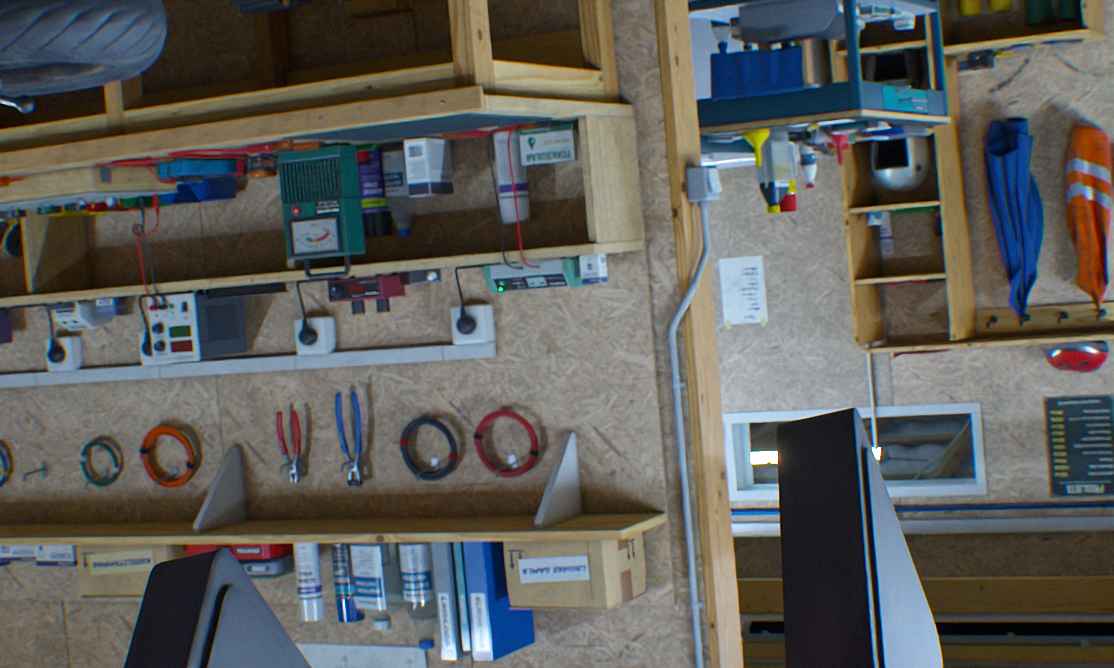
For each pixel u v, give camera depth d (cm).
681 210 410.6
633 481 419.5
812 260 863.4
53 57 222.3
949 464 936.6
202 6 463.5
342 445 448.7
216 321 452.1
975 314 829.0
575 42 415.6
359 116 367.7
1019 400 825.6
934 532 843.4
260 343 461.8
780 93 559.3
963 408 836.8
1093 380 810.4
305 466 458.7
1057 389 817.7
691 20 813.2
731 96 560.0
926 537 849.4
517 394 430.9
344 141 407.4
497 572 418.8
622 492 420.9
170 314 446.6
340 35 446.2
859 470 9.5
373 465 449.8
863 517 9.3
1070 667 639.6
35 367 494.8
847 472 9.5
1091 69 800.3
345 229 408.6
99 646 494.4
